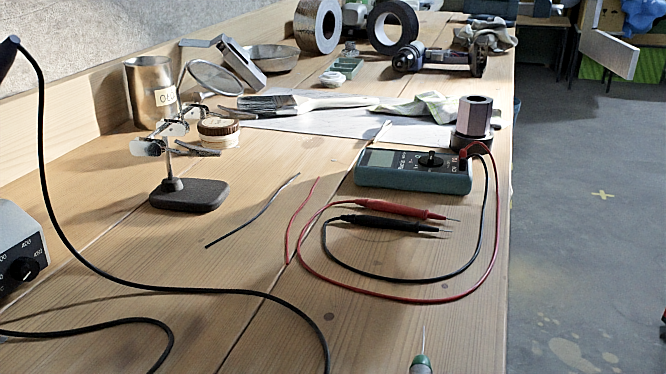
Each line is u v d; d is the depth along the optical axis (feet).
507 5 5.791
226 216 2.151
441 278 1.773
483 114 2.619
